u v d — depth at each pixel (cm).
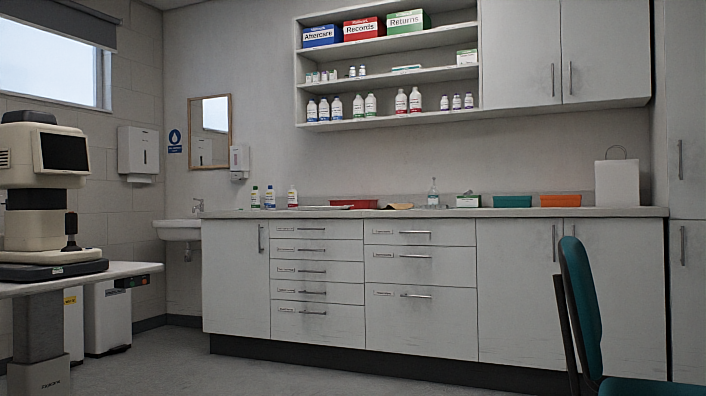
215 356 317.8
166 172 406.1
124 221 369.8
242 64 377.3
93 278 154.0
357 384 264.9
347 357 285.7
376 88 332.3
